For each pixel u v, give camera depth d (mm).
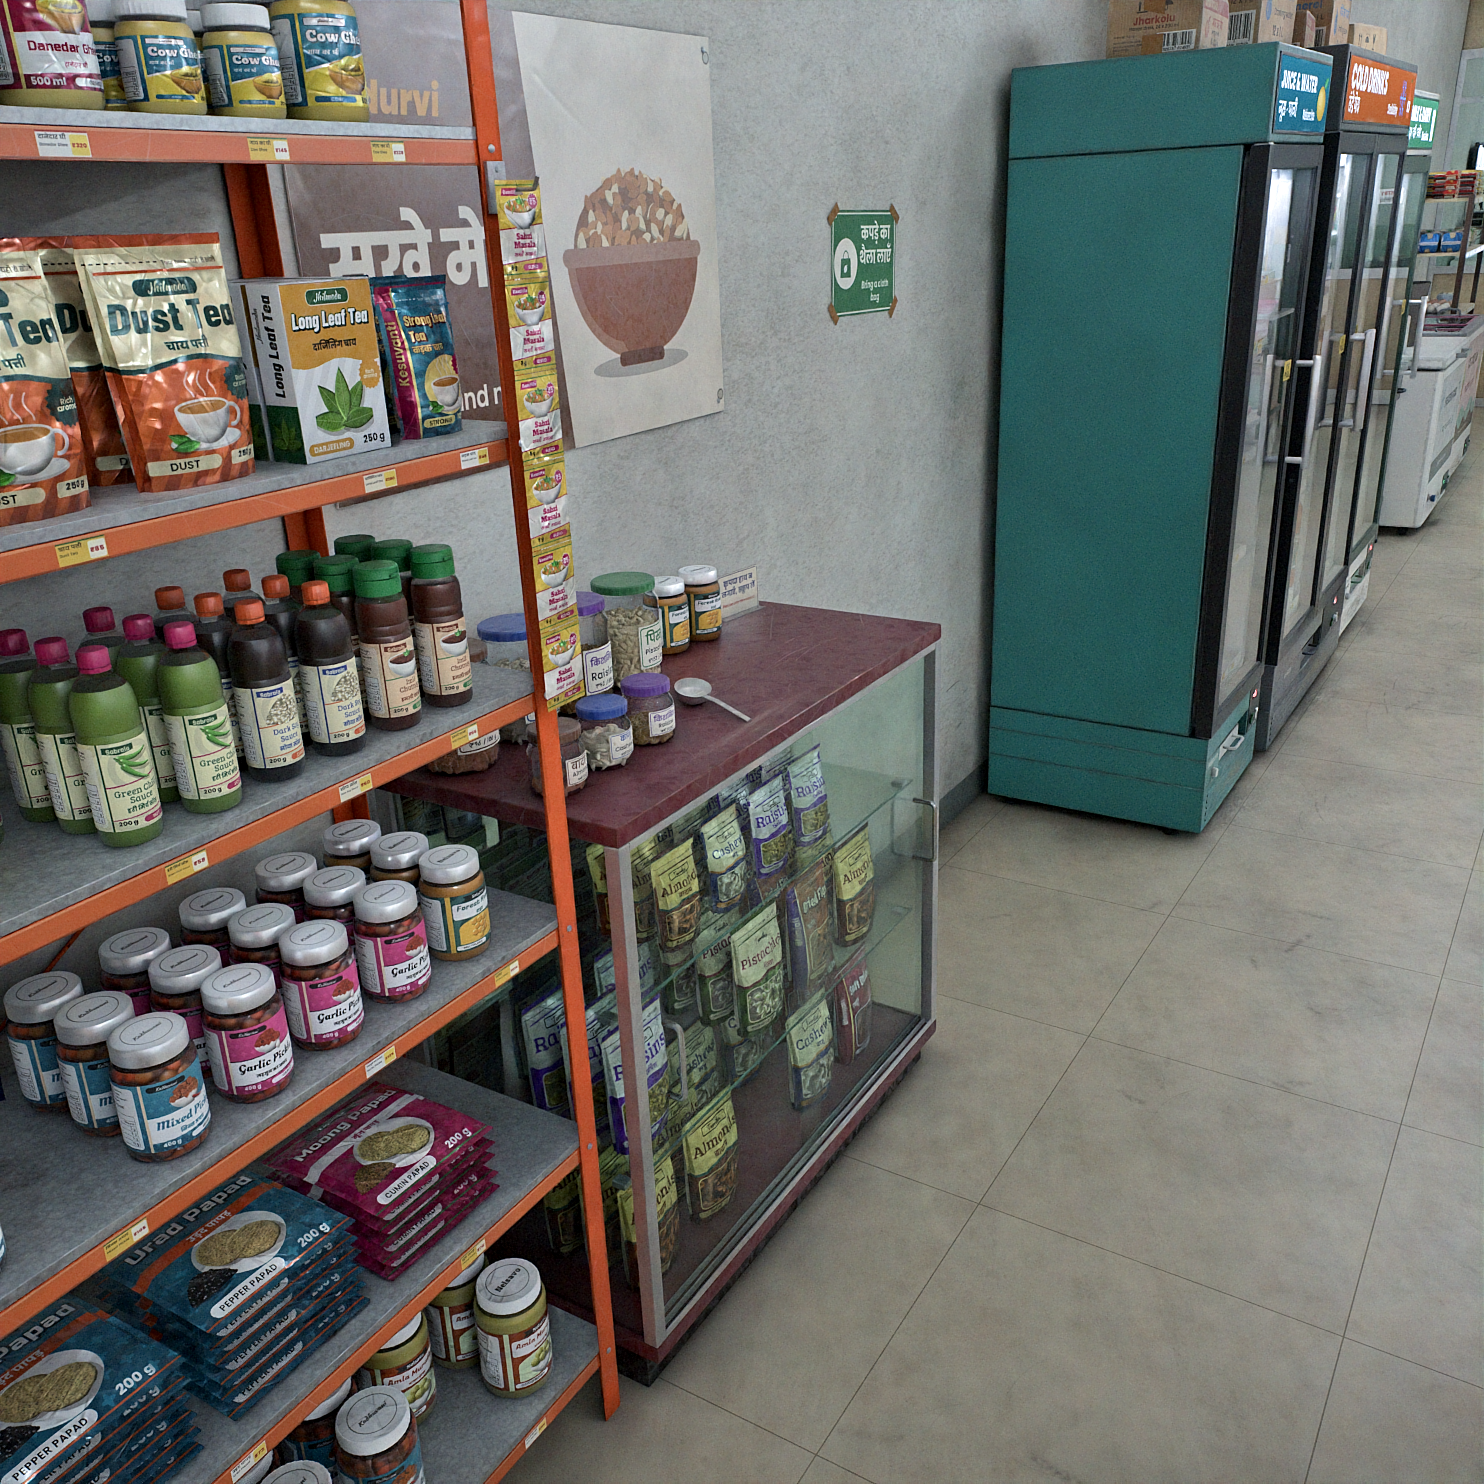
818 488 2963
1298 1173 2503
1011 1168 2539
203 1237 1527
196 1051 1337
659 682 1981
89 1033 1328
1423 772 4152
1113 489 3547
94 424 1231
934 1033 2954
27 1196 1293
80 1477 1316
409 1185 1646
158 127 1121
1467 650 5190
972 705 3949
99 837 1241
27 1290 1192
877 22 2855
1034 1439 1995
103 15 1164
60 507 1131
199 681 1256
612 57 2162
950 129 3222
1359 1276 2268
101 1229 1245
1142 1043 2893
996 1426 2017
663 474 2466
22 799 1287
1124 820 3915
